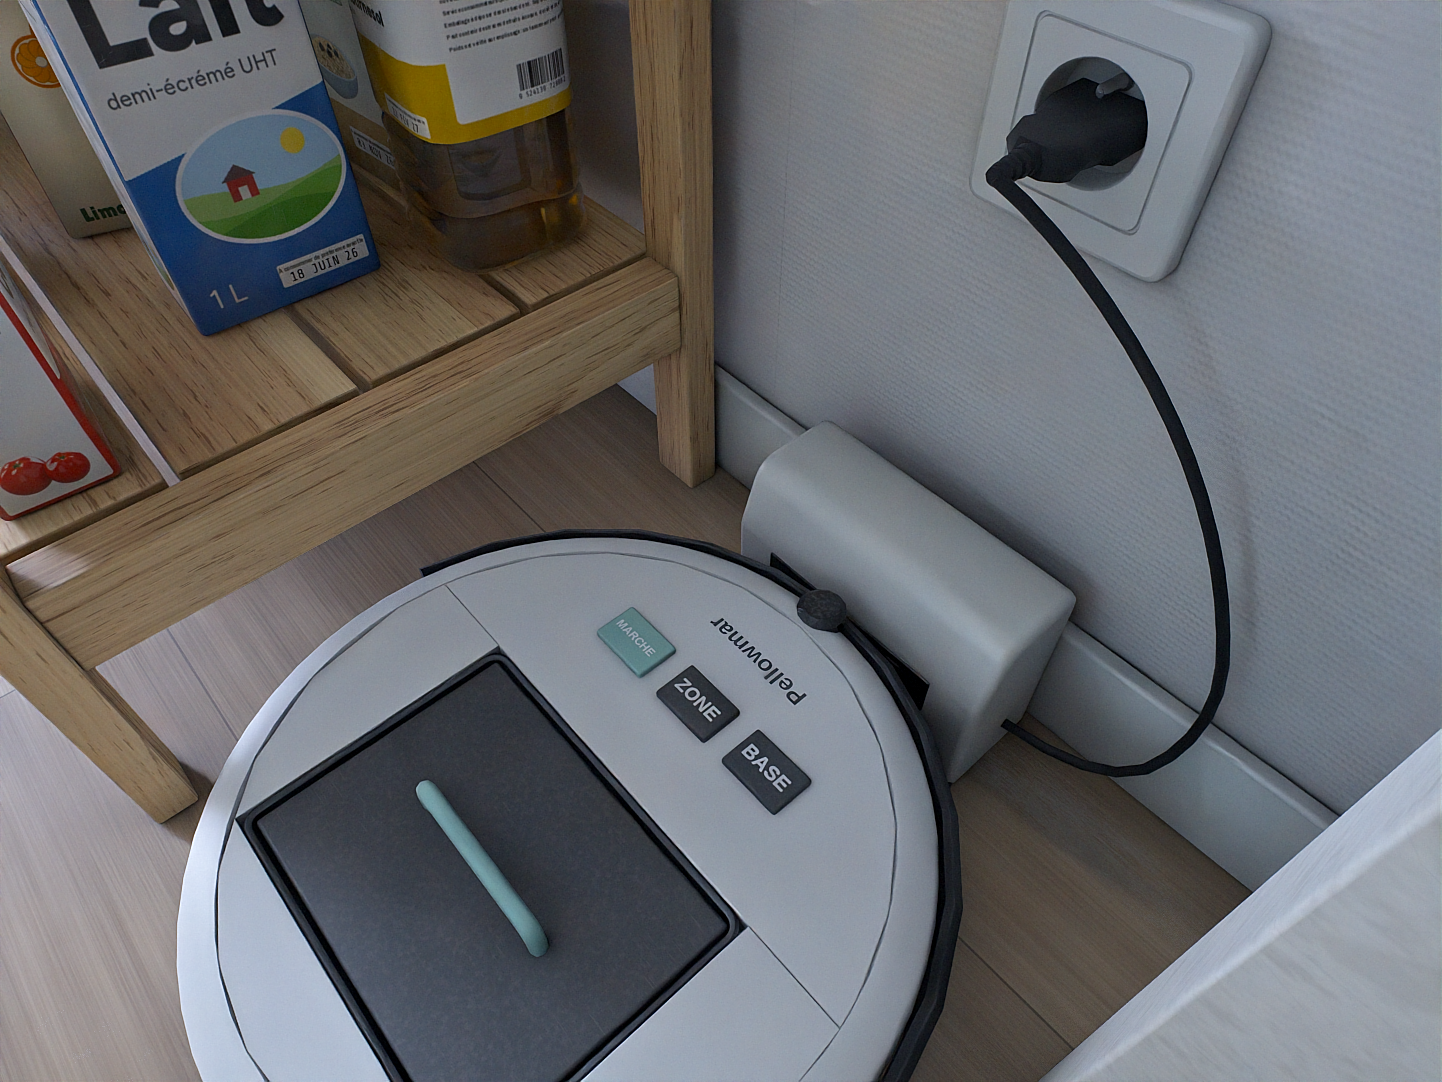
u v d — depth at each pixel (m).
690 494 0.582
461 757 0.373
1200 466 0.344
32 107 0.442
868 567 0.423
